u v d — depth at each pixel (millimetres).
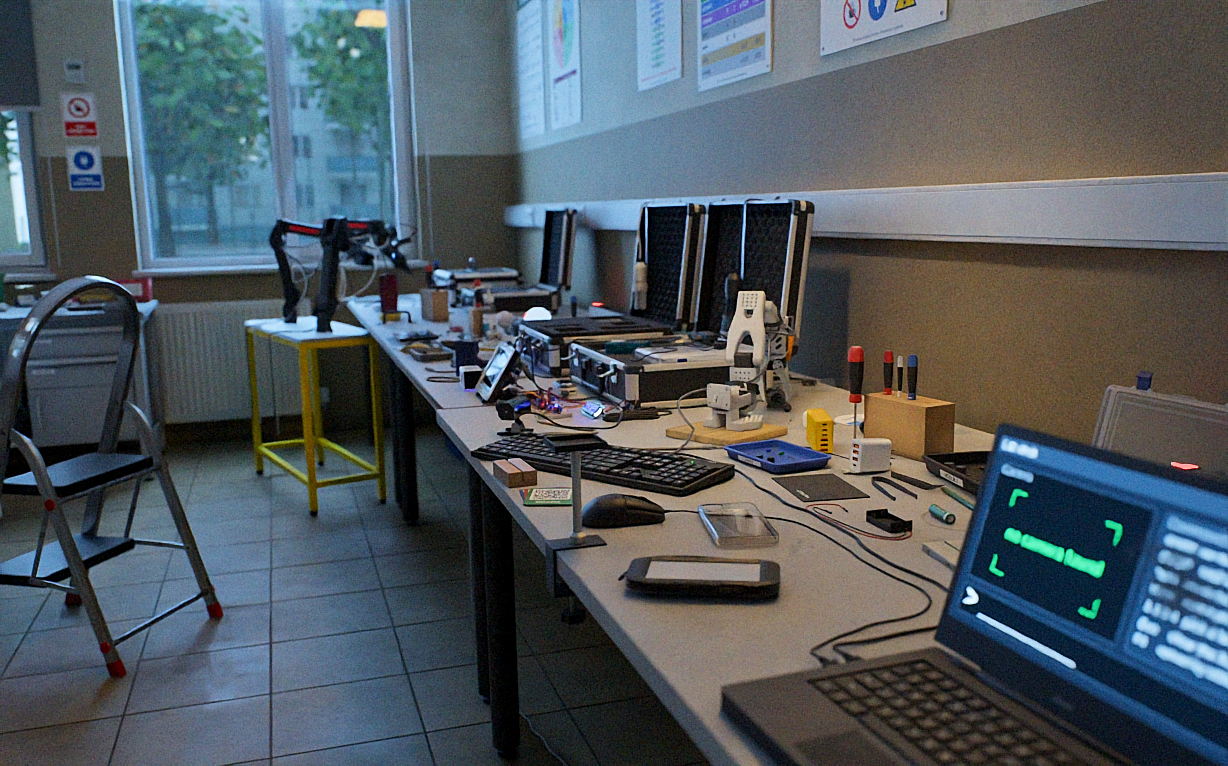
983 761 759
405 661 2788
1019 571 881
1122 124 1656
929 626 1044
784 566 1238
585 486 1615
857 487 1577
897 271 2283
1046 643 838
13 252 5284
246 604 3222
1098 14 1687
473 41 5670
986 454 1683
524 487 1617
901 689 875
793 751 778
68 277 5251
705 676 952
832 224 2424
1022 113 1872
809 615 1088
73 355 4613
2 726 2474
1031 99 1848
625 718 2450
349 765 2266
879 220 2235
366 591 3312
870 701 854
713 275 2688
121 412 3093
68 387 4632
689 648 1013
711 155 3195
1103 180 1631
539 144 5195
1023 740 788
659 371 2193
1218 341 1514
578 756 2284
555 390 2469
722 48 3052
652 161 3688
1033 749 778
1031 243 1797
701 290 2684
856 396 1809
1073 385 1798
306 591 3323
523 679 2666
